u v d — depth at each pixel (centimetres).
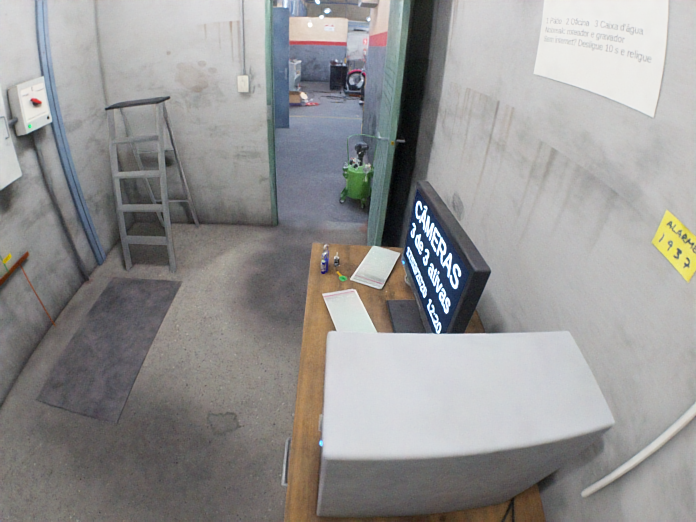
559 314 59.3
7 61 107.4
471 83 104.1
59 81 157.3
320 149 459.7
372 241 211.0
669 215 31.0
